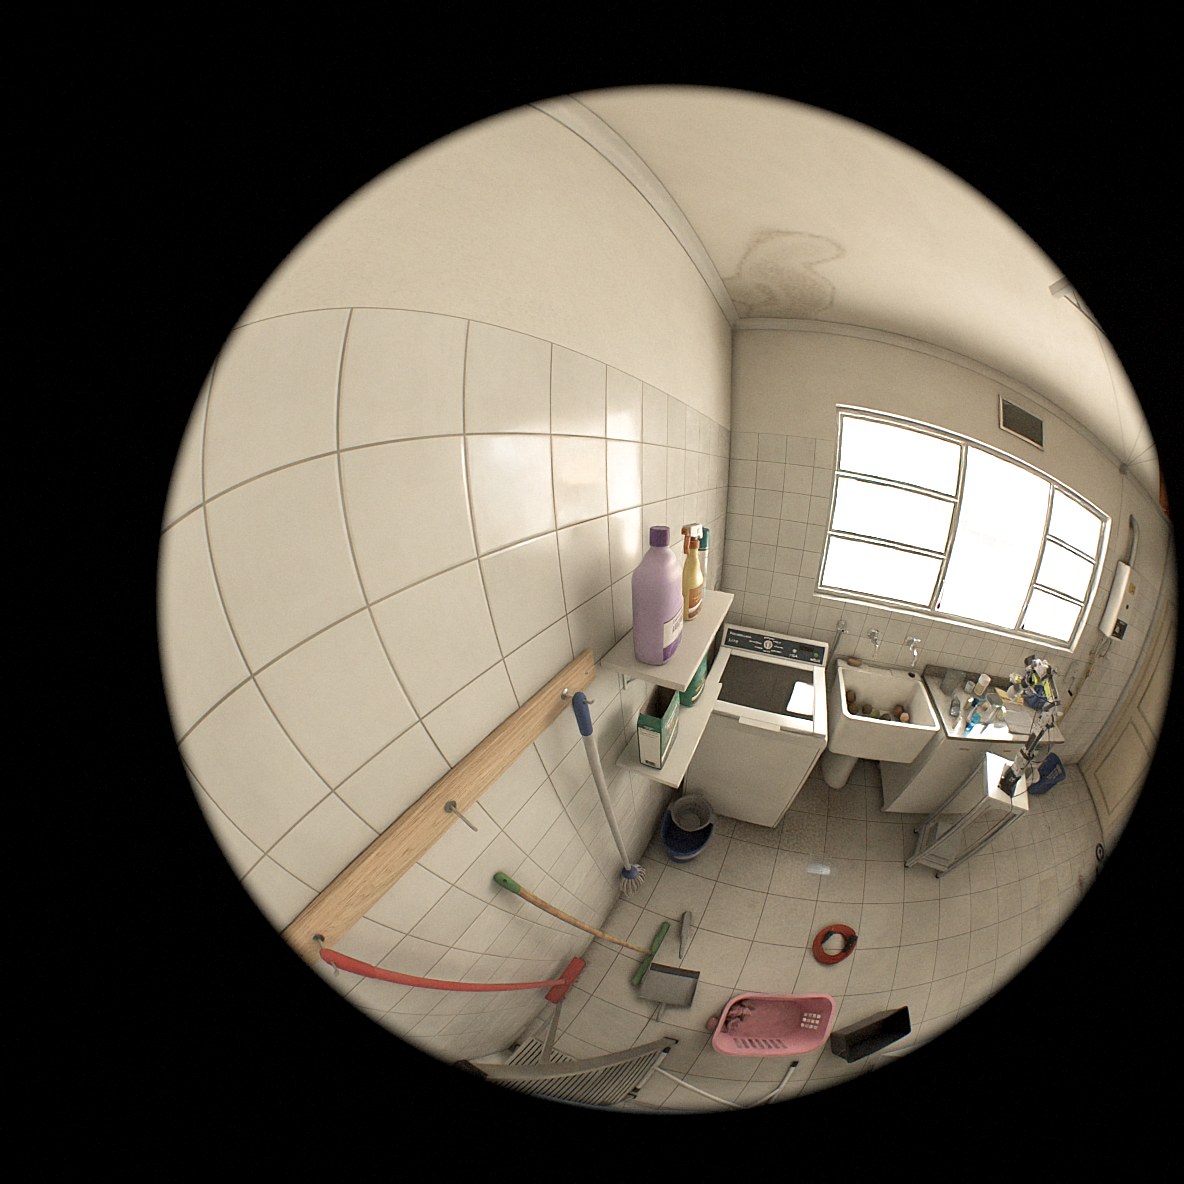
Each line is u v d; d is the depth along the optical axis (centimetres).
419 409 20.0
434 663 28.2
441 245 10.3
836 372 108.2
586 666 56.8
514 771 42.3
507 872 39.0
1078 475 47.7
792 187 20.2
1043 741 66.6
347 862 11.7
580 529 50.7
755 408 132.9
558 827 55.8
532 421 34.8
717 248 55.8
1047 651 92.2
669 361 66.4
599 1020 38.9
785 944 77.3
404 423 19.0
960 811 107.8
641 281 44.4
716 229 45.3
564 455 42.6
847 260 45.3
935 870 85.9
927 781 113.0
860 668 156.1
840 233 33.2
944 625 130.1
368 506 18.2
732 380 130.7
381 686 21.6
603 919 93.0
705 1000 52.6
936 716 116.4
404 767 23.4
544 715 46.4
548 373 34.2
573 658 55.3
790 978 57.4
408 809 22.6
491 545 34.0
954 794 96.9
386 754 21.3
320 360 7.6
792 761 117.3
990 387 68.5
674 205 34.5
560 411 39.0
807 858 123.6
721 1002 50.6
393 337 13.4
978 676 124.7
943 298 39.1
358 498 17.0
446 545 27.9
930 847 86.3
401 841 19.3
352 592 18.1
